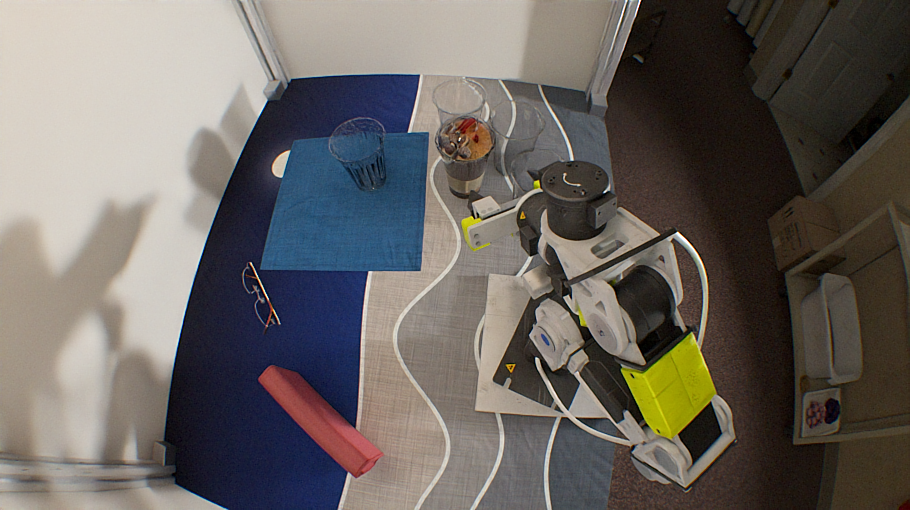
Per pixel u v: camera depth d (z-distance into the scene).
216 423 0.541
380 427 0.545
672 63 1.915
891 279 0.791
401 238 0.656
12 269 0.210
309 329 0.602
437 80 0.800
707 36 2.101
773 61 1.558
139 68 0.380
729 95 1.835
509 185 0.691
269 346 0.592
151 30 0.371
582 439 0.530
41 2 0.137
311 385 0.569
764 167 1.624
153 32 0.377
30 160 0.218
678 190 1.554
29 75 0.172
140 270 0.482
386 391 0.566
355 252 0.649
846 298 1.051
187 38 0.466
